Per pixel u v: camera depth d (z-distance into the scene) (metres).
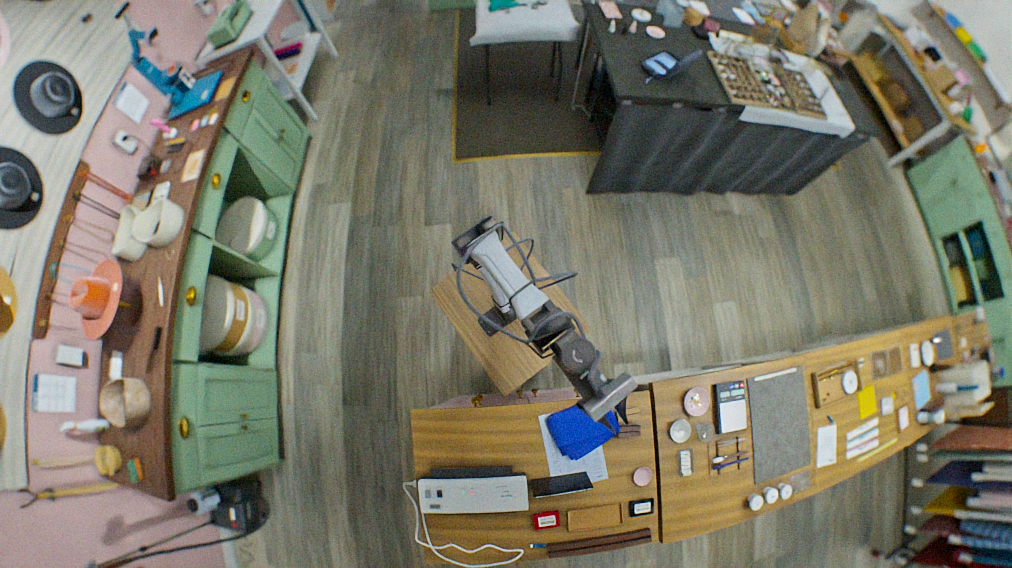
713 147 1.629
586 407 0.505
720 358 1.857
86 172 0.857
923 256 2.038
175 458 0.925
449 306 1.051
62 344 0.752
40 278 0.660
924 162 1.973
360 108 2.355
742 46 1.274
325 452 1.725
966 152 1.475
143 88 1.116
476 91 2.371
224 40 1.427
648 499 0.867
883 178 2.251
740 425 0.901
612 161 1.741
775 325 1.902
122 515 0.847
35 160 0.580
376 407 1.801
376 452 1.734
